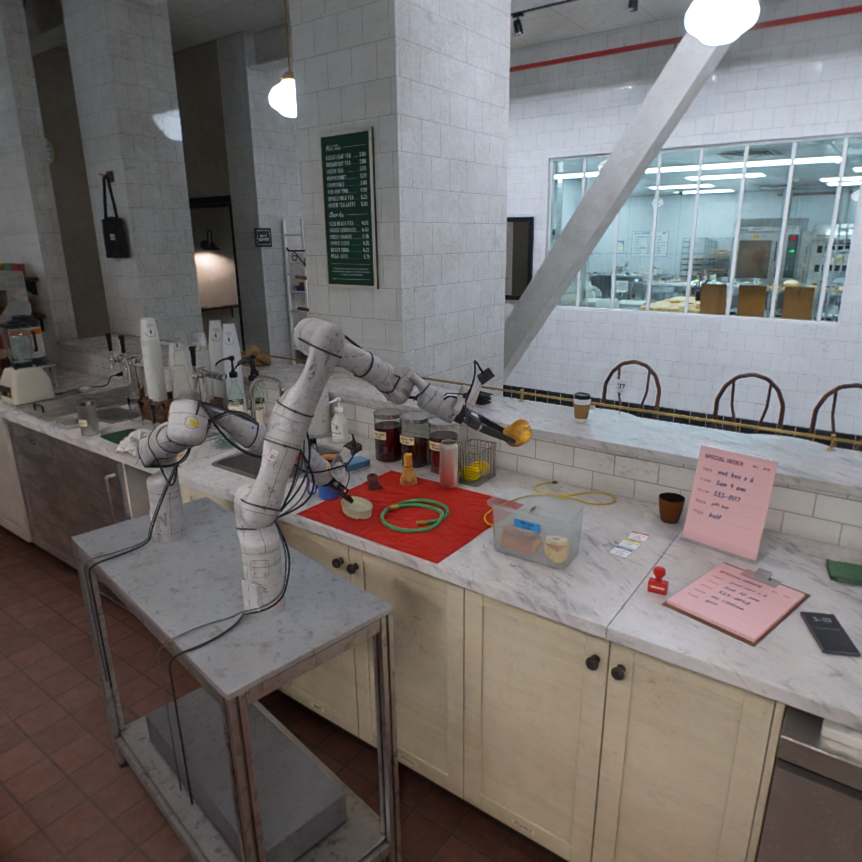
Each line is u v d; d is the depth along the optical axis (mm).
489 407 2608
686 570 1694
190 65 6122
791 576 1655
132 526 2047
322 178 3149
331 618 1539
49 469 3272
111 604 3227
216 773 1885
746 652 1356
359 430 2878
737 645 1380
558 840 1761
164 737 2024
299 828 1708
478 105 3308
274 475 1449
